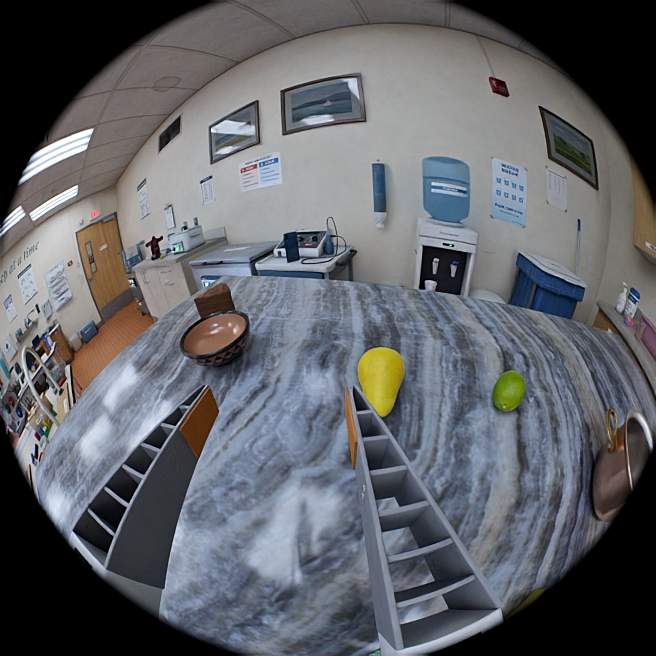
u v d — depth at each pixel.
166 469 0.050
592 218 0.461
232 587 0.060
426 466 0.196
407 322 0.444
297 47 0.507
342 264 1.051
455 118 0.684
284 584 0.079
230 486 0.182
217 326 0.408
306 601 0.060
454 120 0.697
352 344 0.398
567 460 0.108
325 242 1.214
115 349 1.843
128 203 2.085
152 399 0.283
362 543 0.127
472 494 0.147
